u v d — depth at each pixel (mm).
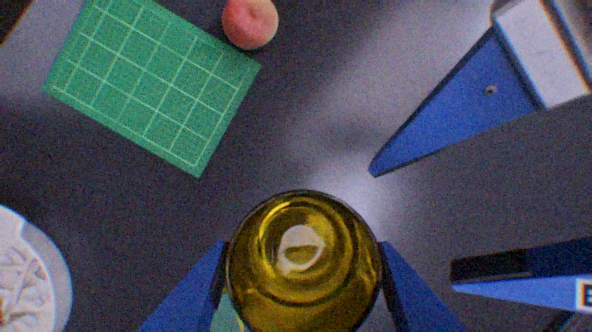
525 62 83
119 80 517
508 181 532
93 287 542
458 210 535
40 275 528
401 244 539
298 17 513
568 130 526
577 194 534
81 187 531
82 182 530
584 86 80
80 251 538
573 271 112
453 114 102
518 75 88
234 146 527
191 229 536
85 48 513
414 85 521
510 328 549
